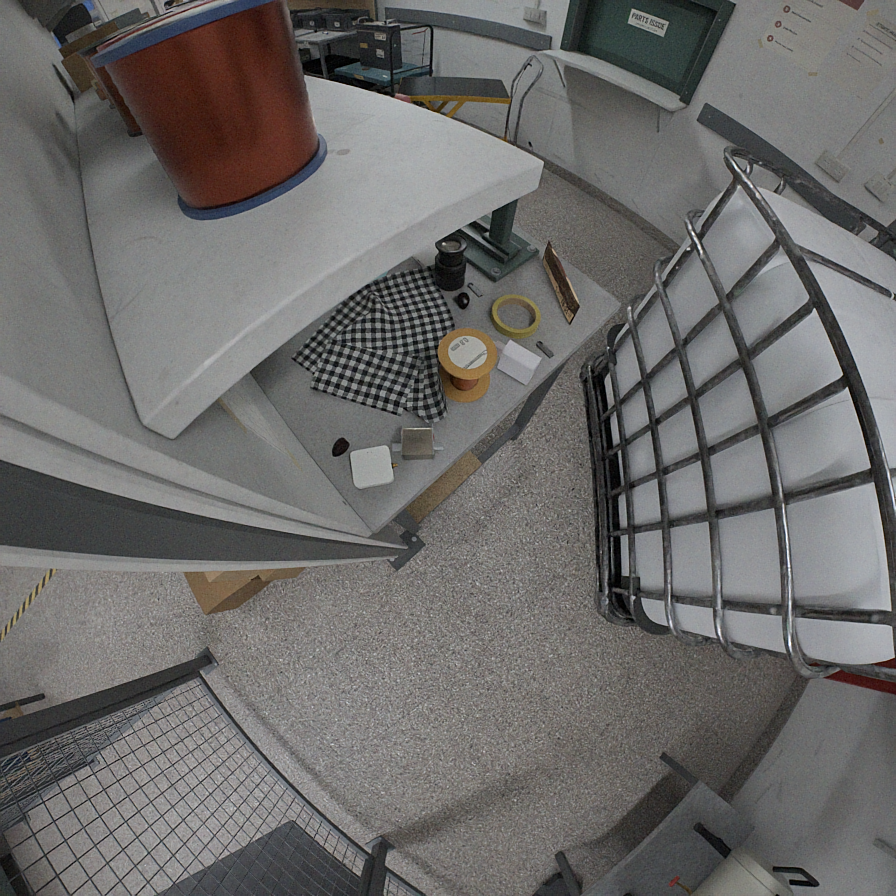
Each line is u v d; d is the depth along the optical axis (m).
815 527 0.423
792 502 0.475
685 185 1.597
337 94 0.190
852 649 0.307
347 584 1.322
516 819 0.970
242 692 1.135
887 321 0.435
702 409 0.791
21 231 0.070
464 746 1.102
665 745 1.064
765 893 0.348
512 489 1.465
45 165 0.113
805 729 0.854
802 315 0.441
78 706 0.506
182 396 0.109
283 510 0.226
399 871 0.858
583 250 1.956
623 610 1.186
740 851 0.501
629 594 1.031
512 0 1.292
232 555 0.201
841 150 0.781
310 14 1.888
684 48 1.023
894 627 0.227
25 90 0.117
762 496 0.568
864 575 0.316
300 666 1.197
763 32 0.676
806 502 0.450
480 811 0.988
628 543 1.086
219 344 0.112
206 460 0.145
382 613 1.288
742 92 0.954
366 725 1.124
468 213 0.152
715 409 0.738
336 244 0.128
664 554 0.870
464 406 0.605
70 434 0.069
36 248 0.078
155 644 1.166
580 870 0.845
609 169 1.915
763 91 0.875
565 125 1.874
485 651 1.244
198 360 0.109
